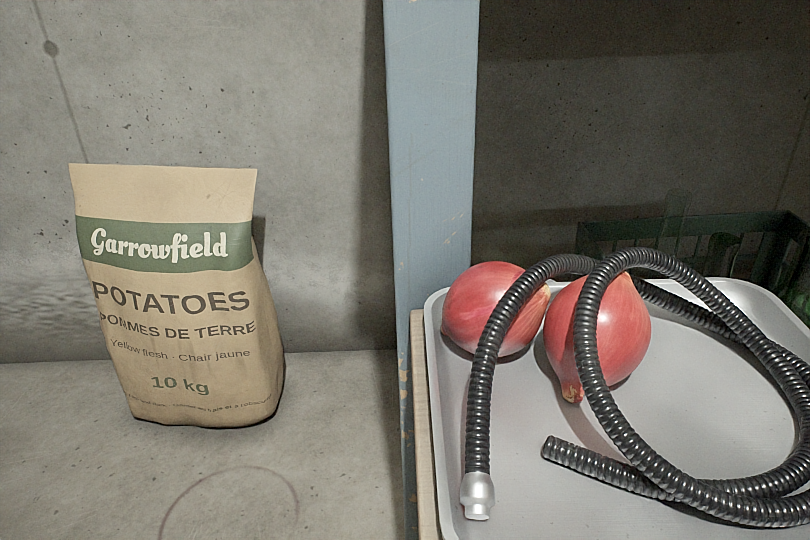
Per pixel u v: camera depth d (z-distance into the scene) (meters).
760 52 0.997
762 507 0.327
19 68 0.983
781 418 0.404
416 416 0.416
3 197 1.094
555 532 0.335
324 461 1.038
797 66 1.010
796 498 0.335
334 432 1.093
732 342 0.471
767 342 0.435
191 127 1.036
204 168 0.953
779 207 1.140
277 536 0.920
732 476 0.365
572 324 0.400
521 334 0.424
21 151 1.052
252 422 1.085
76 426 1.124
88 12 0.943
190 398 1.043
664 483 0.332
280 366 1.132
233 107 1.020
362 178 1.090
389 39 0.415
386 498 0.972
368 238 1.152
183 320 0.973
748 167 1.098
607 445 0.386
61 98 1.007
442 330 0.477
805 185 1.119
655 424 0.401
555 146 1.068
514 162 1.081
